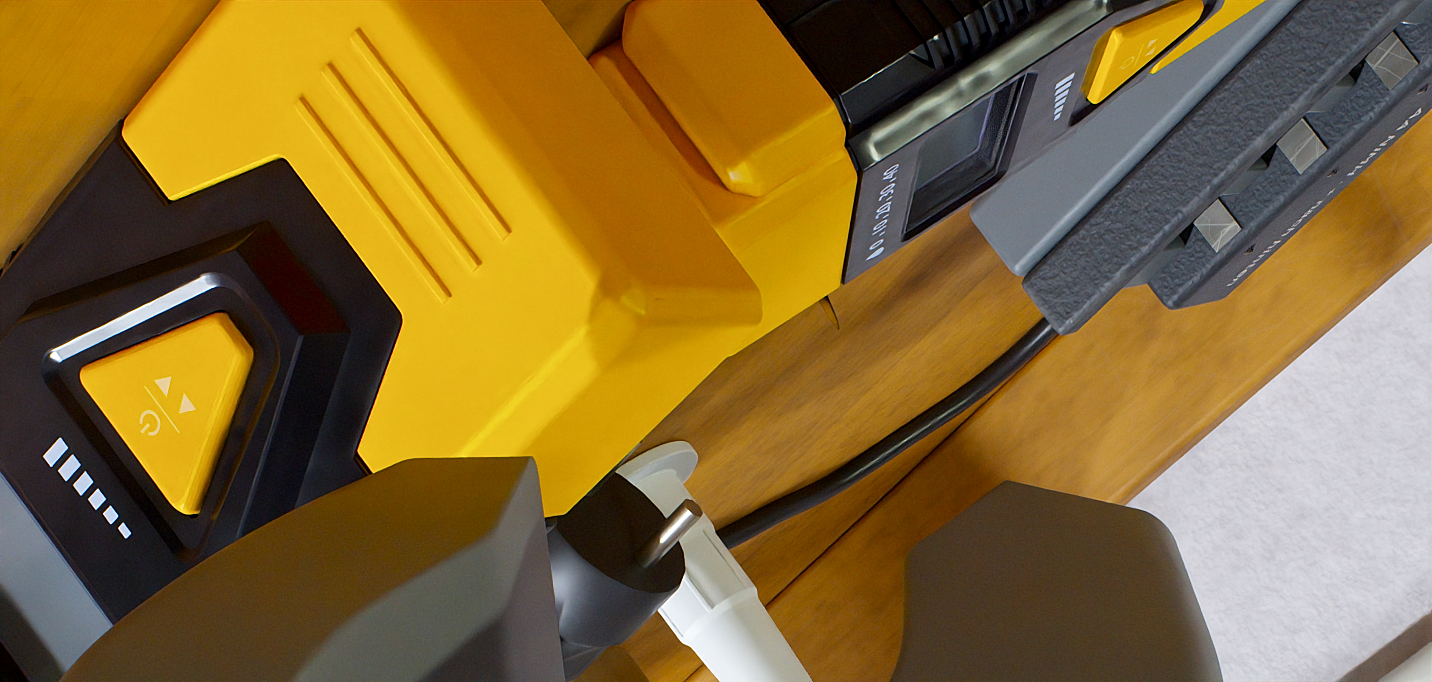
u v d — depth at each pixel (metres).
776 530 0.592
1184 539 0.624
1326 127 0.460
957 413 0.585
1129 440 0.604
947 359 0.551
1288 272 0.574
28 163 0.230
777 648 0.455
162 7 0.221
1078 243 0.428
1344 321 0.590
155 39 0.225
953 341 0.539
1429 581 0.595
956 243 0.468
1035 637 0.157
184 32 0.227
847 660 0.660
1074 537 0.179
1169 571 0.175
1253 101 0.405
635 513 0.424
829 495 0.571
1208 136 0.410
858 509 0.637
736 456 0.501
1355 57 0.396
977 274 0.500
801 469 0.551
